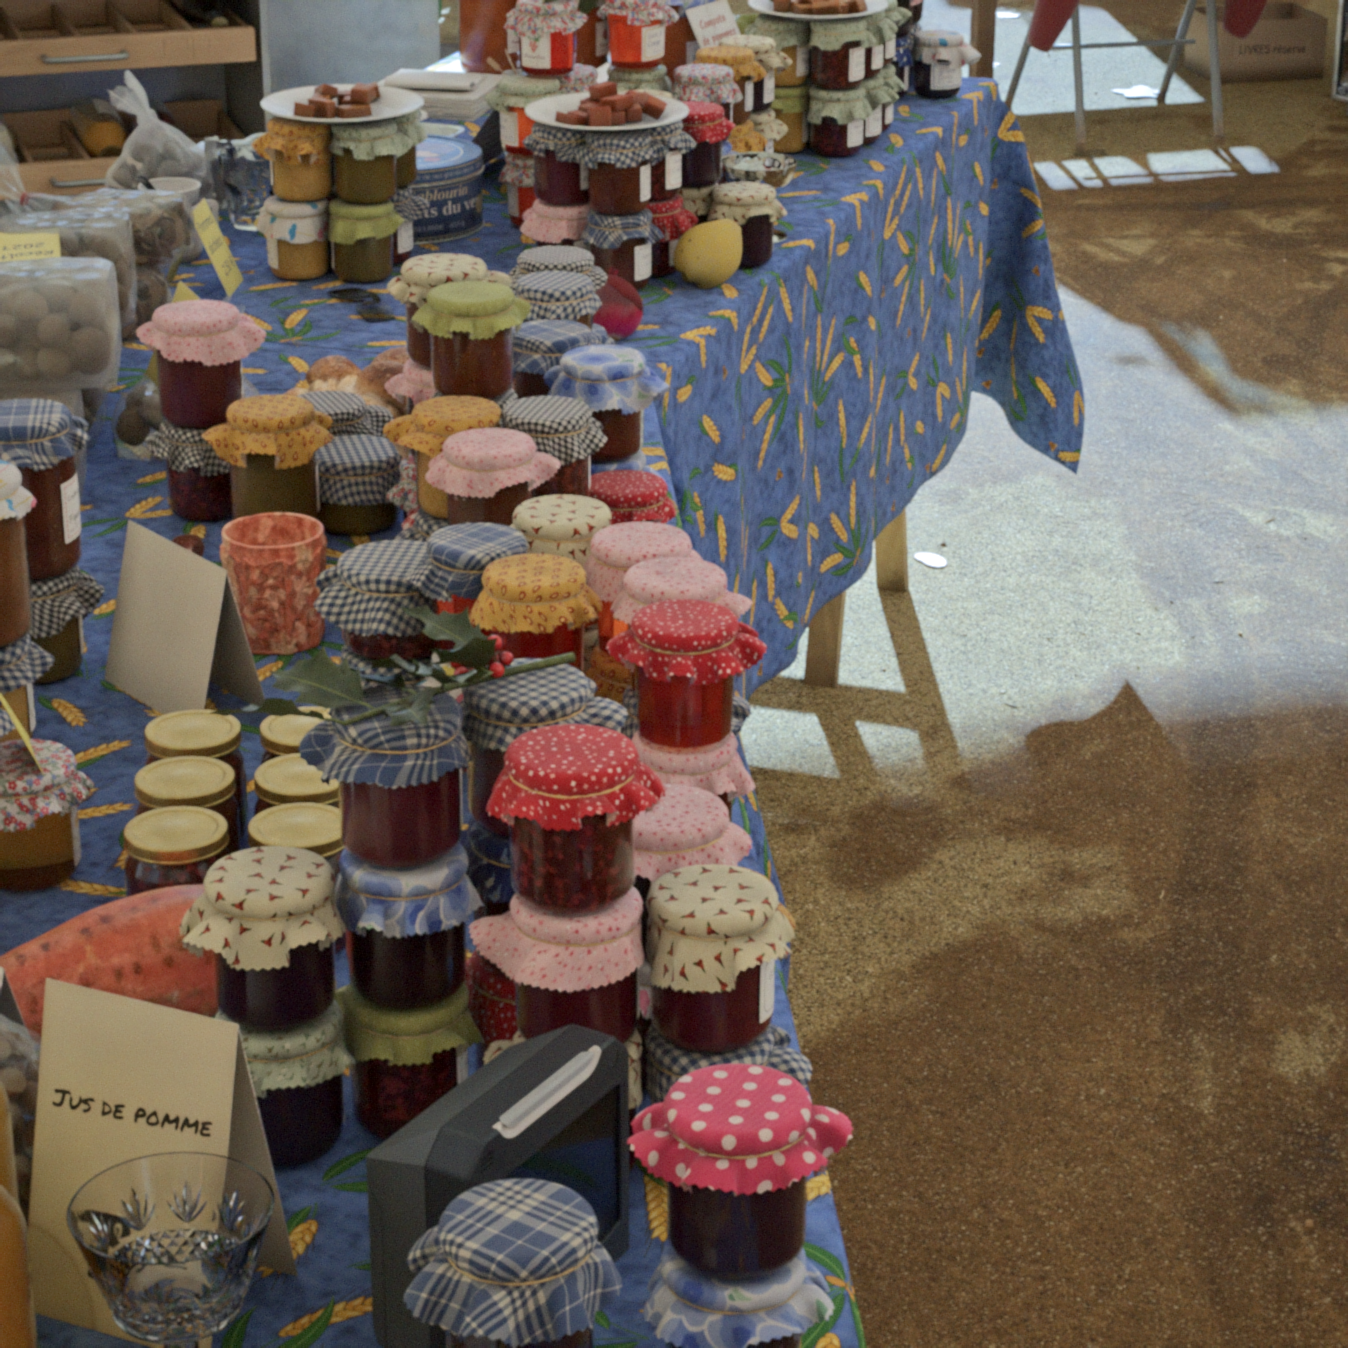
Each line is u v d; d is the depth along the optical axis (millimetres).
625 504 2533
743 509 3475
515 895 1677
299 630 2439
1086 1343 2887
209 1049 1549
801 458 3661
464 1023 1755
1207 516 4980
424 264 2600
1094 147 7357
